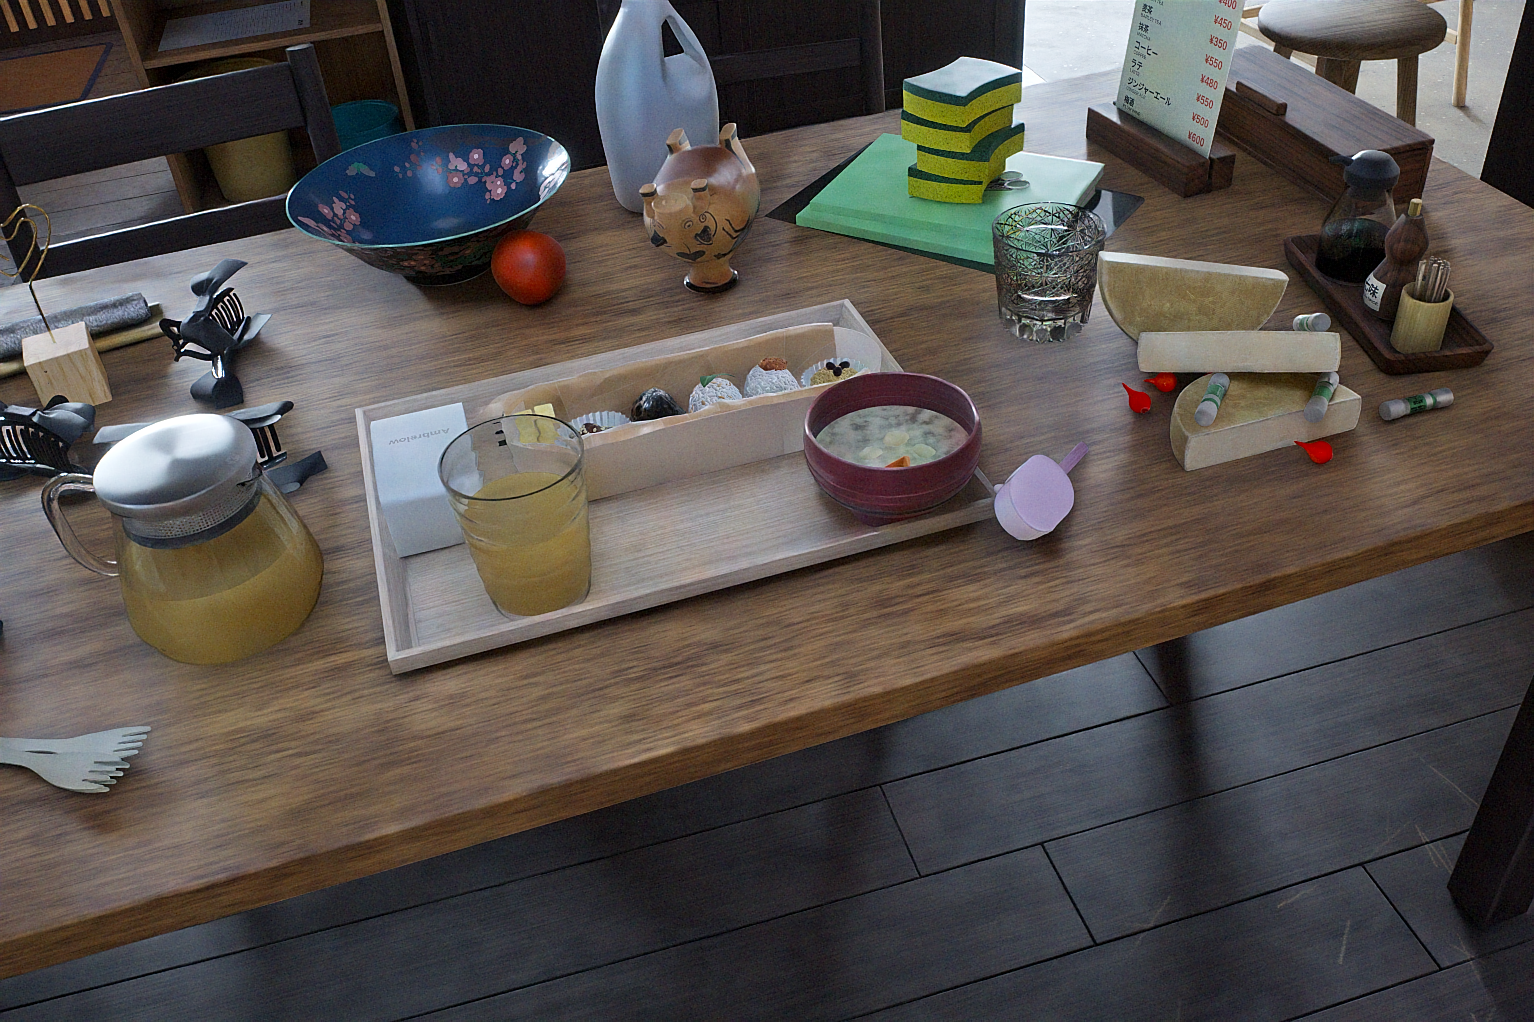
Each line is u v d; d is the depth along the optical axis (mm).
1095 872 1422
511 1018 1332
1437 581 1740
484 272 1205
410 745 755
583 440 853
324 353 1110
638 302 1142
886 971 1346
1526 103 1621
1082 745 1563
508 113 2729
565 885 1456
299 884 709
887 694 769
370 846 709
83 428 932
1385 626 1682
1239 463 909
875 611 817
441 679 795
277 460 958
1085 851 1444
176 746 766
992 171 1184
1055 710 1609
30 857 707
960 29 2904
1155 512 874
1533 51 1591
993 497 864
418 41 2590
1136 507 879
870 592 831
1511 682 1592
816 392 892
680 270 1183
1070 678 1649
